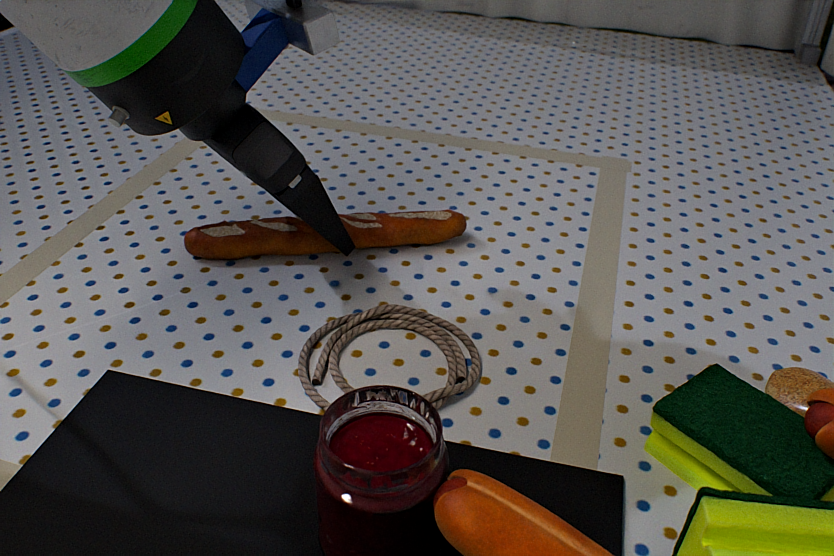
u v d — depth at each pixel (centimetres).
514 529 32.6
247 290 59.4
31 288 58.6
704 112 96.8
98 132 84.9
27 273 60.3
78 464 43.1
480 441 46.5
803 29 119.1
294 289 59.7
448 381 50.3
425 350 53.8
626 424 48.1
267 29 50.7
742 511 34.4
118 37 40.8
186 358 52.1
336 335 54.0
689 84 106.2
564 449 46.1
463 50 115.8
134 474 42.7
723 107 98.8
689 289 61.6
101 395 48.1
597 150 85.0
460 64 109.8
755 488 39.8
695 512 36.0
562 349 54.4
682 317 58.2
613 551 39.4
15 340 53.1
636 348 54.8
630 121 93.0
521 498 34.6
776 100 102.2
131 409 47.1
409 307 56.5
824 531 33.6
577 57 115.0
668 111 96.6
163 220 68.3
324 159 80.4
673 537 40.7
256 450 44.6
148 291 58.8
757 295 61.1
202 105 46.2
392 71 106.1
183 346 53.2
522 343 54.8
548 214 71.7
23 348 52.4
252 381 50.4
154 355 52.3
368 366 52.1
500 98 98.2
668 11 125.4
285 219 63.8
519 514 33.5
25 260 61.9
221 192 73.3
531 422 48.0
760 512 34.3
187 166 78.0
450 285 60.9
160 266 61.9
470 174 78.5
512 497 34.3
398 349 53.8
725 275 63.6
